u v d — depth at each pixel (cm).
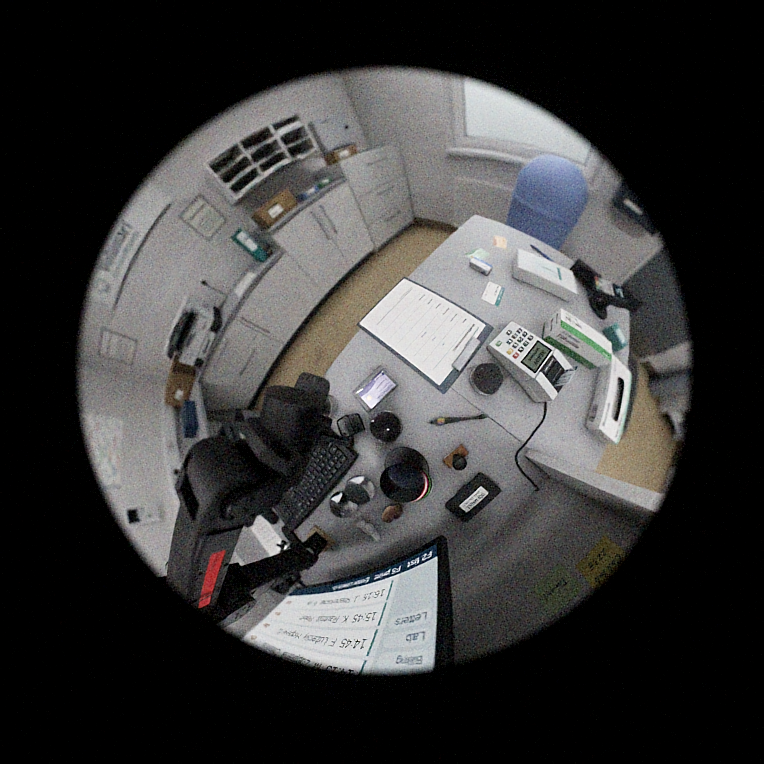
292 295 117.0
